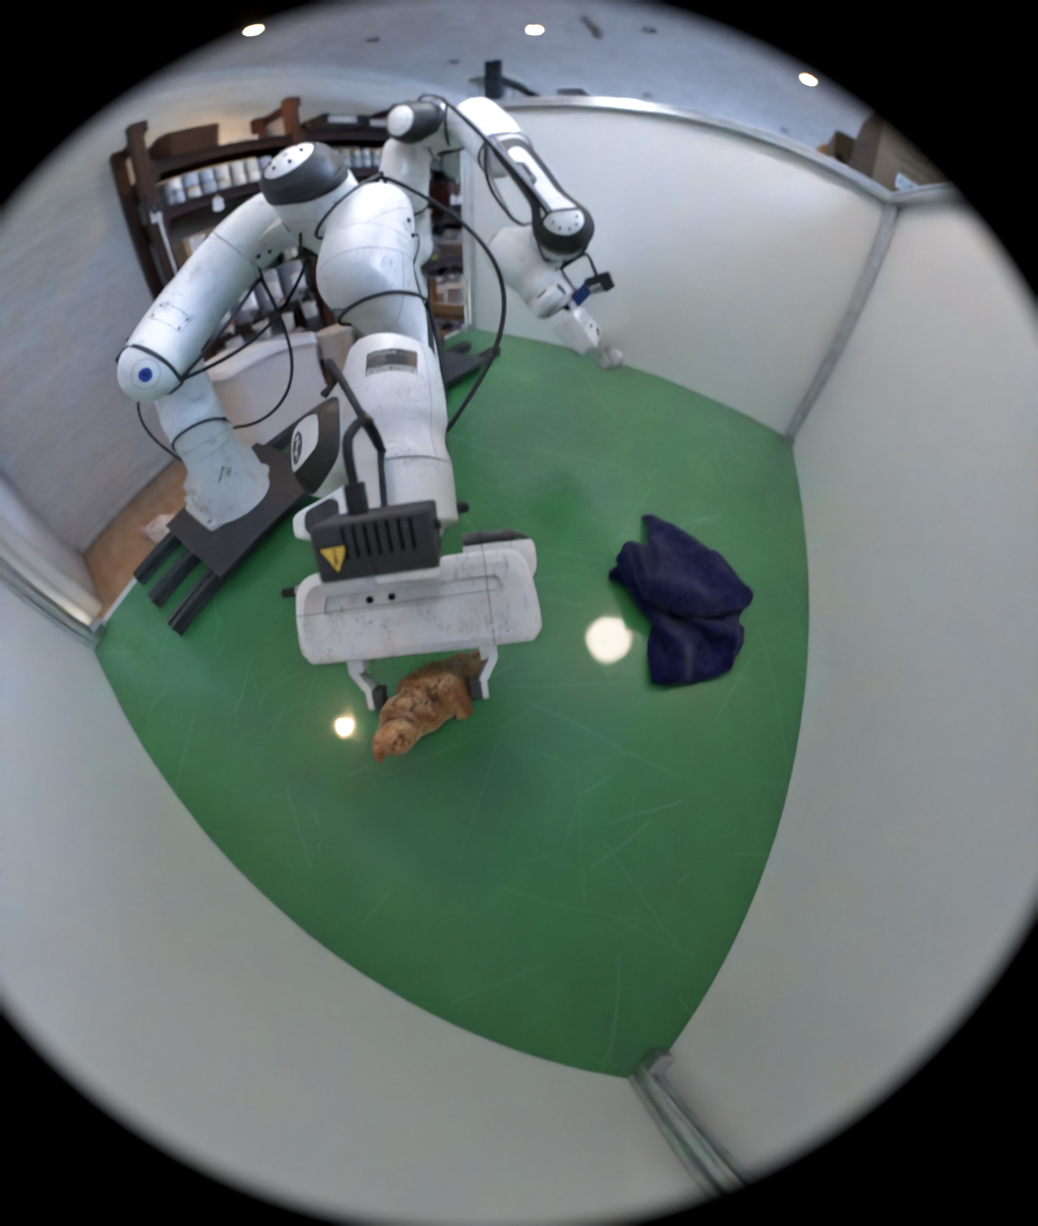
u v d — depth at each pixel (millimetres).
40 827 113
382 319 309
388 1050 165
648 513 625
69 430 1251
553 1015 250
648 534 564
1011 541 99
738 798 377
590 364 969
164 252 913
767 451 780
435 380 256
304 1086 84
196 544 551
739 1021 165
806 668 466
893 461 328
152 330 248
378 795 394
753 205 374
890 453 337
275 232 263
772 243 433
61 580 1162
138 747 379
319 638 275
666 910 313
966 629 157
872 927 120
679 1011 233
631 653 487
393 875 345
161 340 260
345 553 179
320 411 259
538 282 465
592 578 550
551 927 314
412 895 334
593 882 340
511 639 282
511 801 393
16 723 158
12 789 106
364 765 412
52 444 1166
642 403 847
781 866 295
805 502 656
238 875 316
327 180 194
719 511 638
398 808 387
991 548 129
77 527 1617
